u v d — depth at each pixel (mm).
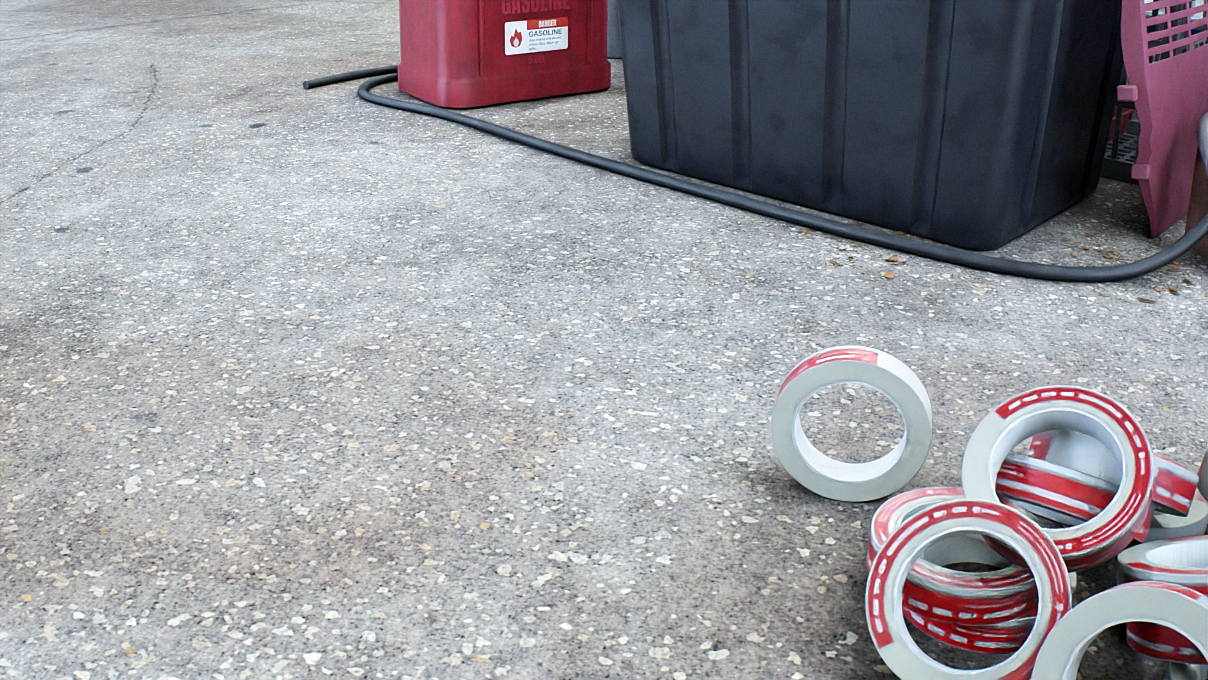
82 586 652
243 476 788
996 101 1153
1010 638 573
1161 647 518
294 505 752
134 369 959
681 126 1516
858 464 758
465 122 1837
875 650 590
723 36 1420
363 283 1162
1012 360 948
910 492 663
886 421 853
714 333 1028
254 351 998
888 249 1239
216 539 709
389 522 733
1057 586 524
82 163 1641
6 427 848
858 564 672
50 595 641
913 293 1110
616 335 1028
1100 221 1317
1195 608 447
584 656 598
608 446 830
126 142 1765
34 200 1456
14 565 669
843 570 667
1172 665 516
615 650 603
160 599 644
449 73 1951
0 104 2076
